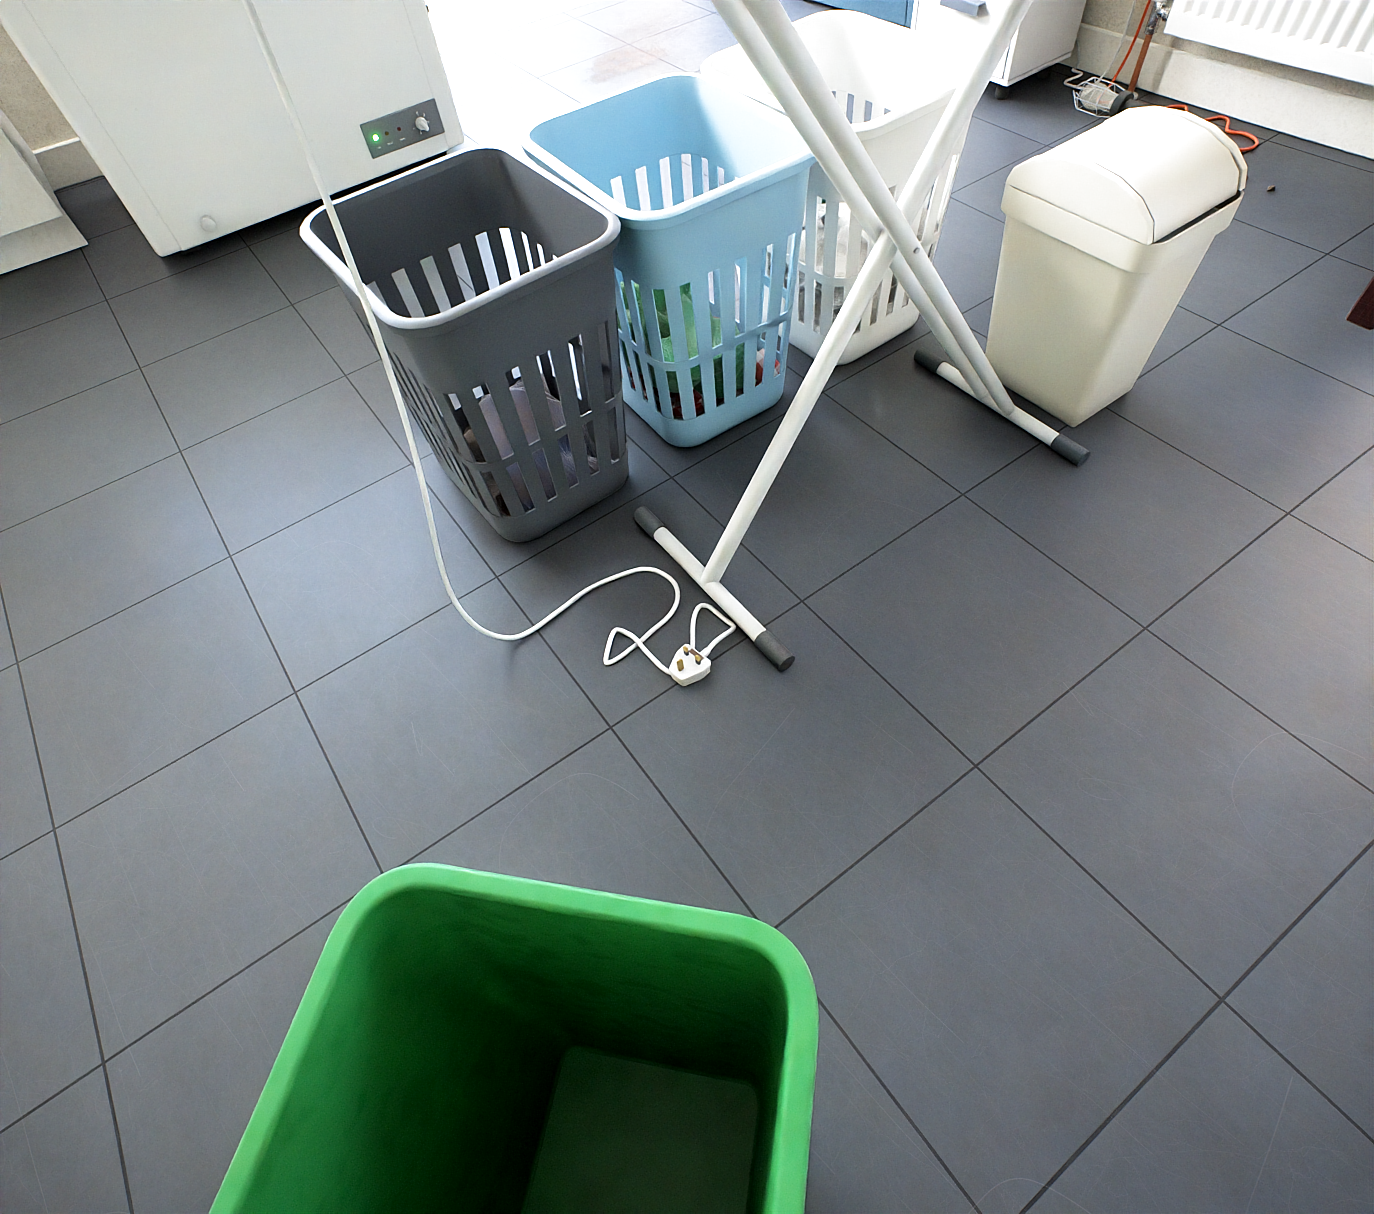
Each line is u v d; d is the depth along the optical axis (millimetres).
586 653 1211
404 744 1144
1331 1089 821
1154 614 1170
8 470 1582
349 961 495
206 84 1813
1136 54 2106
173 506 1482
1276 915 919
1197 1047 850
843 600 1230
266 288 1911
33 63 1645
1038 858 978
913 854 994
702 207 1078
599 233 1103
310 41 1873
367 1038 520
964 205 1874
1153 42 2074
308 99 1940
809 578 1261
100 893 1050
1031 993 892
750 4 666
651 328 1239
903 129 1218
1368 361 1448
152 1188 854
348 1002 497
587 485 1339
